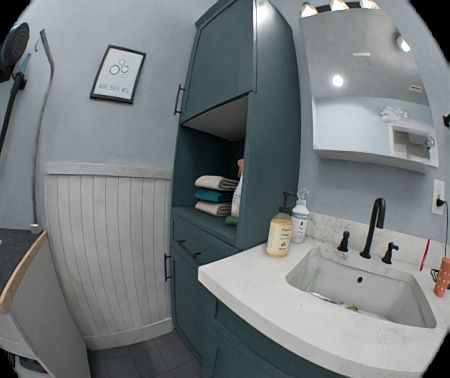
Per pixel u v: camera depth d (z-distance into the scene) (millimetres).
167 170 762
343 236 444
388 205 342
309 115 612
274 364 187
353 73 312
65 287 412
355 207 465
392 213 324
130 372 444
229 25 454
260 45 382
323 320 163
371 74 252
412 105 141
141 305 727
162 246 801
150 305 769
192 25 666
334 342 115
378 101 262
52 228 384
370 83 268
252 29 355
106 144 541
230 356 270
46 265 300
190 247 642
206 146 872
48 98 274
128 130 601
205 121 678
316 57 417
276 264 362
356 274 351
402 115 192
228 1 442
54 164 369
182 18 605
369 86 275
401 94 170
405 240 252
